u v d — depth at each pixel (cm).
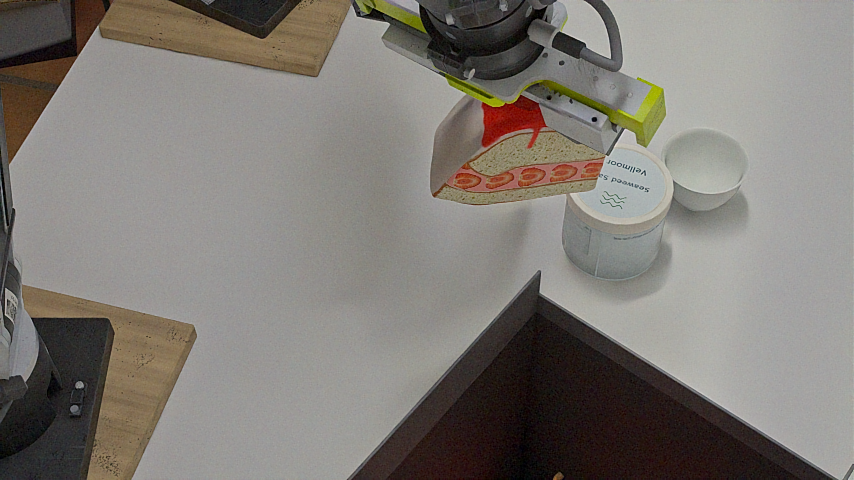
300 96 106.1
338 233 96.8
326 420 86.6
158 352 88.4
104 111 105.4
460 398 62.1
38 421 81.6
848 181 99.1
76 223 97.9
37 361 79.5
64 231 97.4
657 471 67.9
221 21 109.5
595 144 63.4
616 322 91.2
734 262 94.3
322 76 107.5
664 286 93.1
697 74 106.8
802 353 89.2
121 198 99.4
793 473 58.8
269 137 103.2
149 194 99.6
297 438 85.7
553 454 75.4
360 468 55.7
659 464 67.2
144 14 110.5
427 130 103.4
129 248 96.3
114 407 85.6
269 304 92.8
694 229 96.4
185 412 87.2
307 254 95.6
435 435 62.0
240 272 94.6
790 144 101.7
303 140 102.9
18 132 200.0
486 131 70.3
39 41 206.1
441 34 59.4
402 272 94.4
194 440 85.8
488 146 70.1
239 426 86.4
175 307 92.7
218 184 100.1
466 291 93.2
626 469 70.2
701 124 103.2
